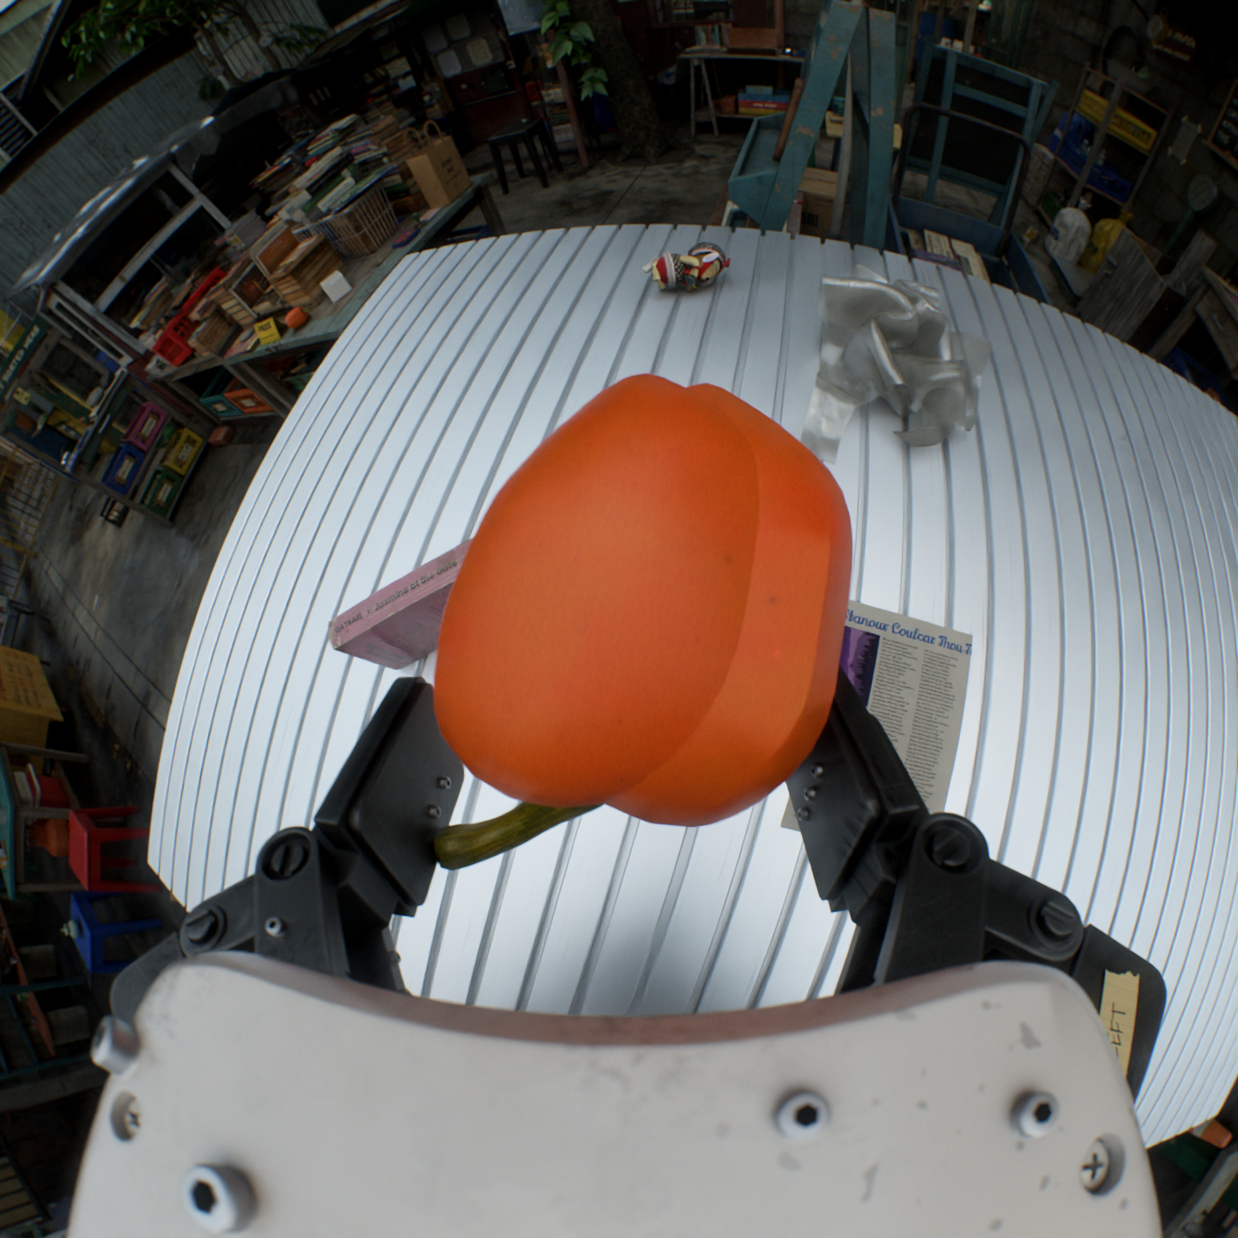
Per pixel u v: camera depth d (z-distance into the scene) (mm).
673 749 59
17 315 909
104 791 1608
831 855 67
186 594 1776
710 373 487
